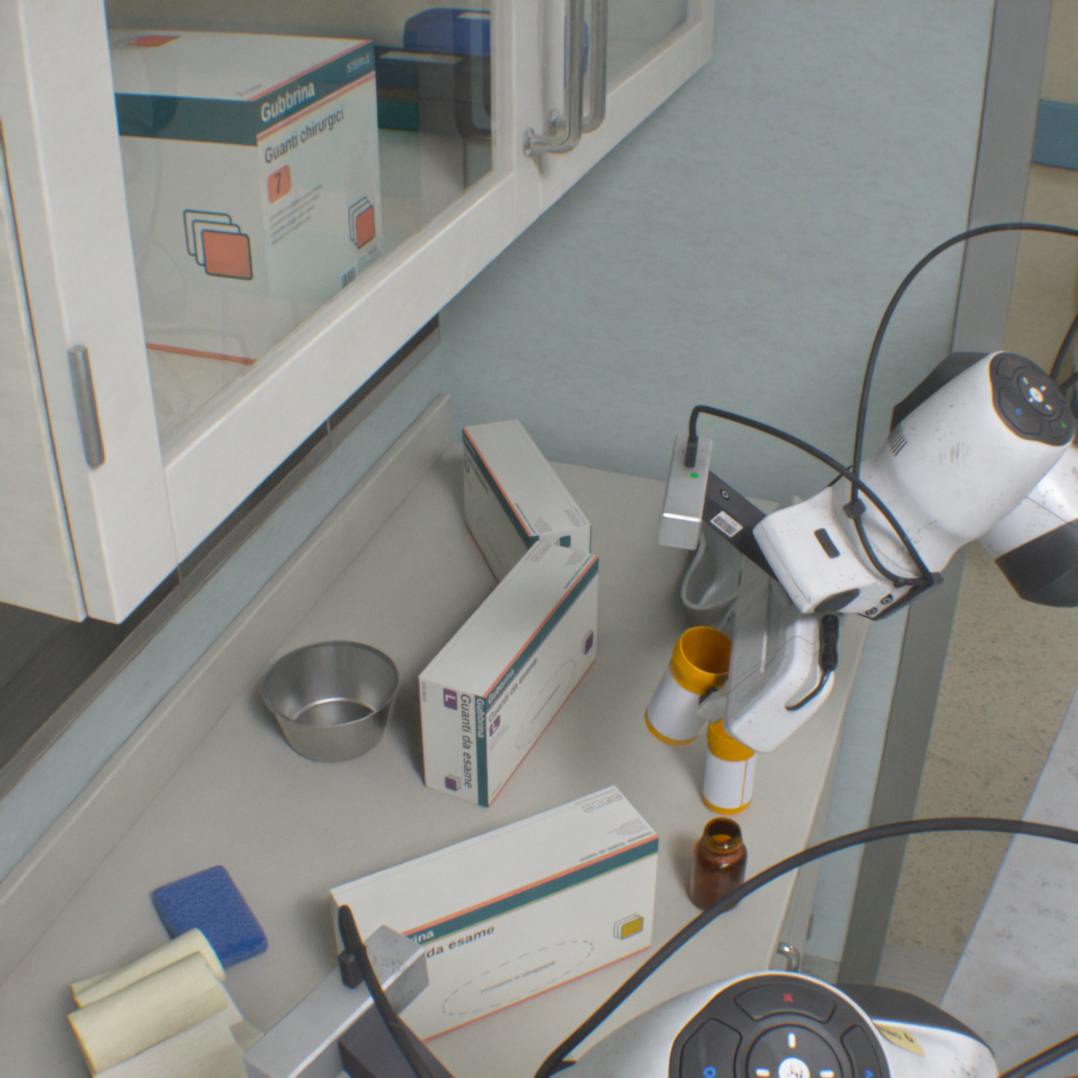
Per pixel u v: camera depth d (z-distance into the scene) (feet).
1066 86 10.075
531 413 5.938
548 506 4.775
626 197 5.299
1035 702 9.230
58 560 1.940
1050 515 2.930
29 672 3.468
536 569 4.458
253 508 4.020
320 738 4.209
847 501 2.910
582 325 5.645
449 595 5.062
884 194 4.951
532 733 4.341
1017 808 8.373
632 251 5.406
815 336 5.328
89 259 1.743
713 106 5.000
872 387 5.353
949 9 4.533
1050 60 10.019
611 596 5.062
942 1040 1.589
